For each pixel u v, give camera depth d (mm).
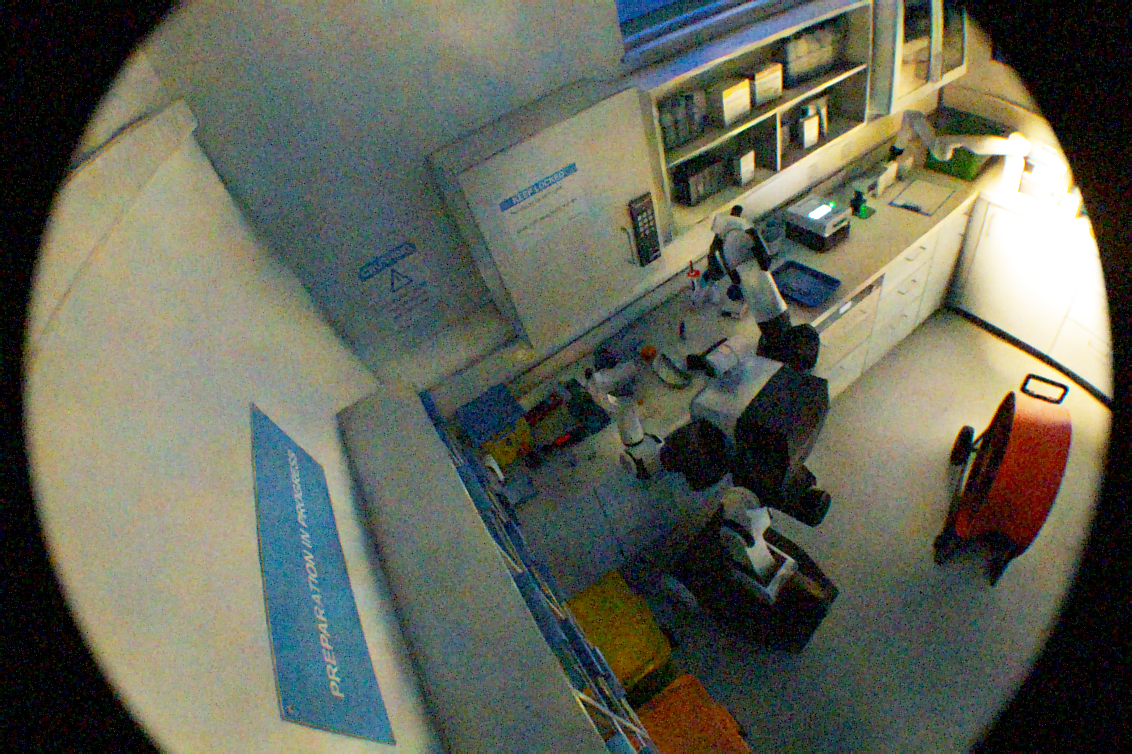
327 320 1480
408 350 1734
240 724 273
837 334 2175
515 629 579
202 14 932
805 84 1802
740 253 1267
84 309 353
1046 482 1423
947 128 2406
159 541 308
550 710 506
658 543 2435
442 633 599
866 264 2072
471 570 649
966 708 1562
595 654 939
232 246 916
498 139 1309
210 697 265
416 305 1659
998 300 2442
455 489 749
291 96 1146
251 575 392
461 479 783
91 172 386
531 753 481
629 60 1536
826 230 2109
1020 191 2093
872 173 2530
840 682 1800
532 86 1454
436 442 829
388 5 1141
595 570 2181
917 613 1868
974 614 1781
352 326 1580
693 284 2102
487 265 1504
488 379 1949
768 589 1833
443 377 1875
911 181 2389
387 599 642
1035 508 1445
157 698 223
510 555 883
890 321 2443
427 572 665
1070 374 2275
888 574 2011
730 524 1701
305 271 1408
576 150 1332
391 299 1600
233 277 818
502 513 1147
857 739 1644
